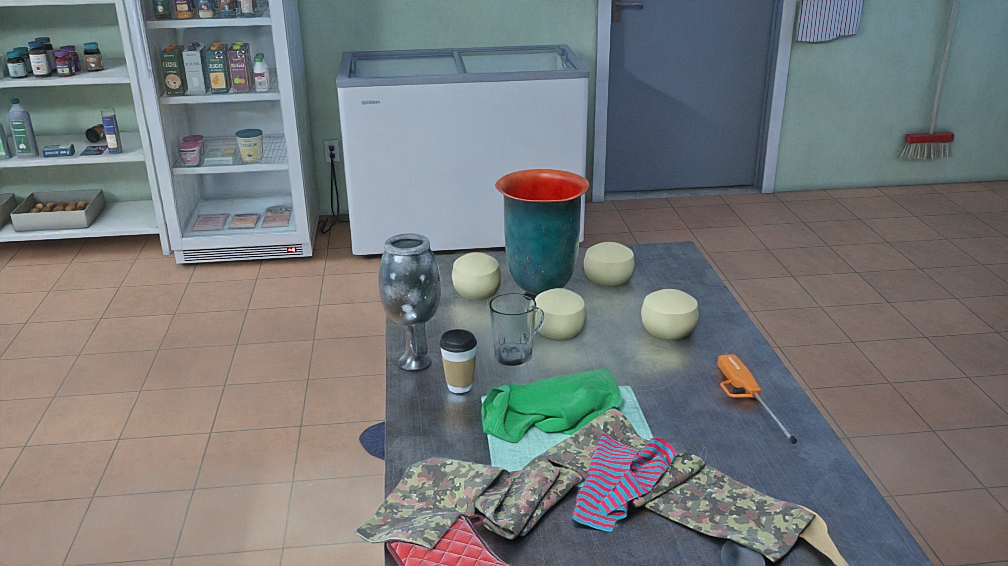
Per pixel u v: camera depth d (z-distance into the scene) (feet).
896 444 9.871
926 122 16.520
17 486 9.401
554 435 5.058
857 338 11.929
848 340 11.885
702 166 16.786
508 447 4.964
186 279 13.744
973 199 16.322
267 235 13.860
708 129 16.488
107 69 13.745
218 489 9.321
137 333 12.268
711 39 15.783
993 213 15.722
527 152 13.723
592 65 15.387
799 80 15.908
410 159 13.567
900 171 16.887
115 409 10.645
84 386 11.099
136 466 9.677
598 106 15.666
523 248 6.158
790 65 15.773
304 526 8.808
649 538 4.320
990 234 14.915
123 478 9.499
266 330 12.301
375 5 14.577
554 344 5.964
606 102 15.651
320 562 8.370
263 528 8.790
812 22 15.299
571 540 4.314
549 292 6.086
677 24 15.605
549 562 4.186
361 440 10.017
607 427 4.975
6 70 13.412
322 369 11.389
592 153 16.063
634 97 16.076
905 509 8.930
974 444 9.855
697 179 16.887
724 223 15.459
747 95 16.293
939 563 8.270
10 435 10.205
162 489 9.332
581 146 13.779
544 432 5.084
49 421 10.442
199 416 10.497
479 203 13.991
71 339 12.141
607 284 6.684
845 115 16.286
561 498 4.587
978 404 10.536
